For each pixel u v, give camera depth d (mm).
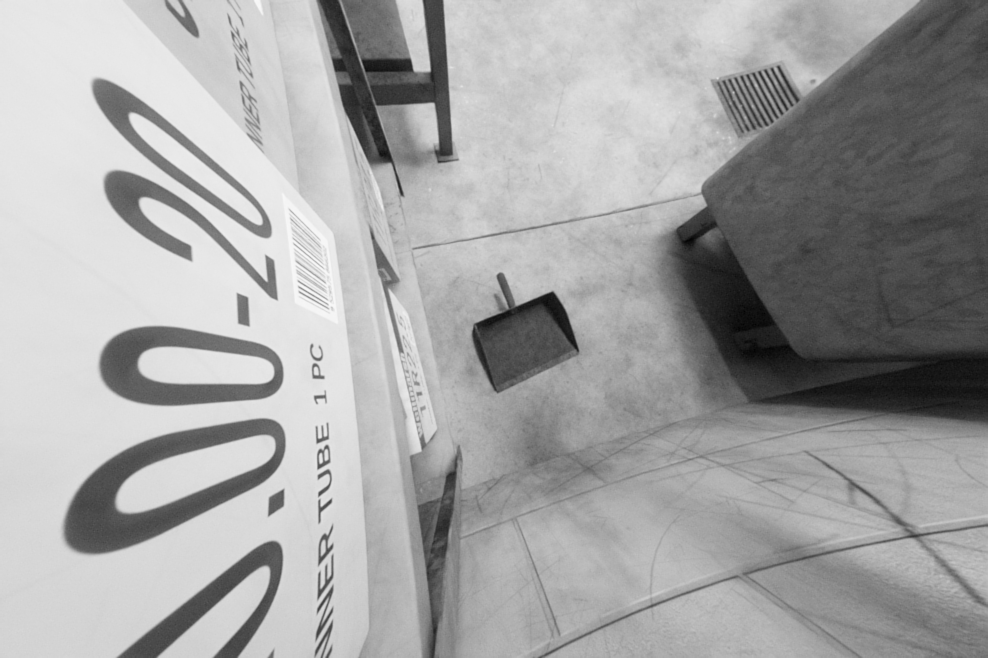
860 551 282
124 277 69
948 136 449
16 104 65
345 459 143
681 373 756
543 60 1026
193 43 146
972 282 453
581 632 245
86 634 57
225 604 76
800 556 280
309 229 161
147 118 87
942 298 471
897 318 504
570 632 247
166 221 81
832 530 306
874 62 489
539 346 730
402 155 855
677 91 1048
